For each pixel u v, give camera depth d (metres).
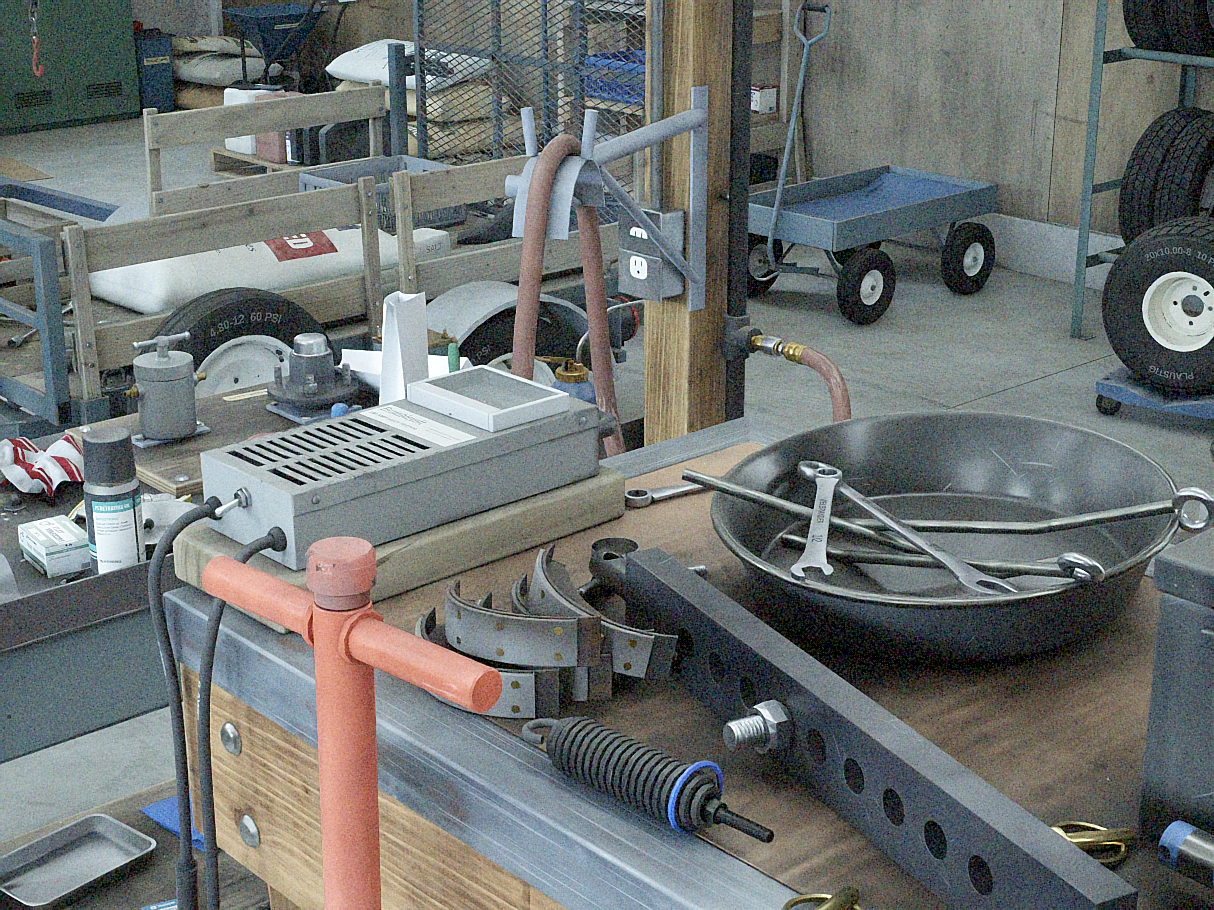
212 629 1.318
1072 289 6.996
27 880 2.886
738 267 2.616
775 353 2.600
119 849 2.968
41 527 2.434
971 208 6.862
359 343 4.728
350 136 8.357
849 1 7.567
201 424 2.852
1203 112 6.189
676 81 2.546
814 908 1.014
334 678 1.094
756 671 1.162
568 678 1.229
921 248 7.048
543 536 1.477
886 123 7.566
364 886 1.140
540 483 1.472
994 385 5.934
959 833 0.995
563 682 1.231
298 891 1.360
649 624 1.285
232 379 4.374
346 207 4.619
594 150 2.280
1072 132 6.933
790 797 1.120
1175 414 5.667
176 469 2.697
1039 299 6.869
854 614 1.266
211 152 8.954
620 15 8.303
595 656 1.213
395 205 4.706
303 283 4.942
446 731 1.199
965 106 7.262
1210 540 1.043
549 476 1.477
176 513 2.522
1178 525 1.303
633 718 1.213
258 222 4.468
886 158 7.606
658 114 2.554
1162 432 5.517
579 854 1.083
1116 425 5.576
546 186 2.029
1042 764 1.158
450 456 1.403
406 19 9.740
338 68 9.071
